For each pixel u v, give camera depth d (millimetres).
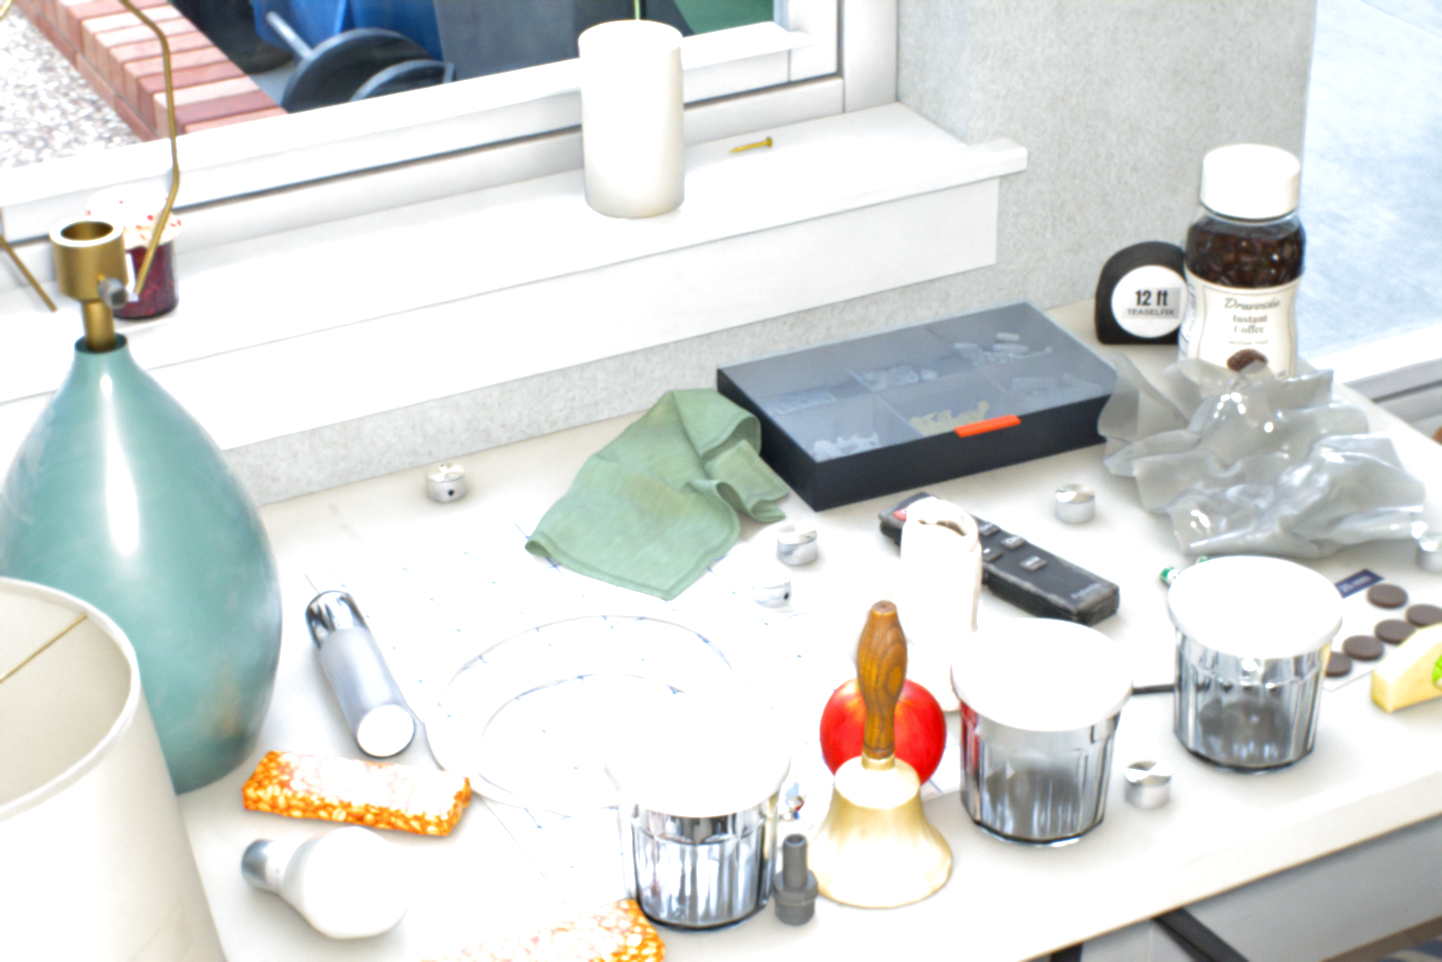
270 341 1847
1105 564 1810
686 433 1943
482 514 1877
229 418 1873
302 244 1937
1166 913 2016
